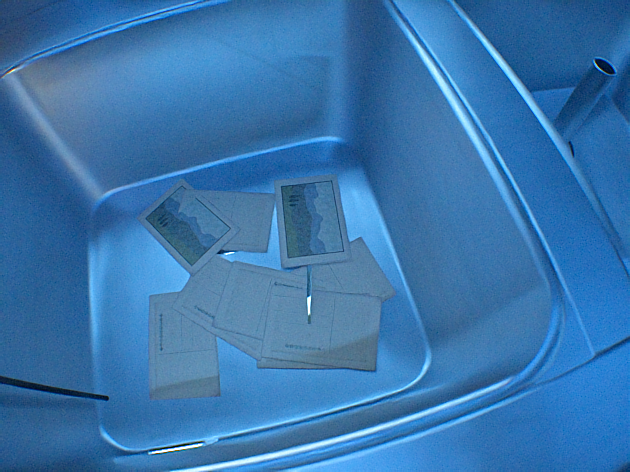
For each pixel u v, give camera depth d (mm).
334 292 483
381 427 189
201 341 464
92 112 429
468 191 293
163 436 413
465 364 325
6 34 373
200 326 472
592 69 406
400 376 441
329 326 466
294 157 581
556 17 460
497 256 271
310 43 436
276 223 533
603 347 199
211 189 560
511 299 262
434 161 340
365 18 392
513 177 253
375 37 394
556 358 199
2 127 354
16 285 340
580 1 435
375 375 443
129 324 474
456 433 184
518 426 184
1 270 321
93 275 504
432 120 323
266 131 552
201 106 478
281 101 508
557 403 187
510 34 480
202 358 455
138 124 471
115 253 519
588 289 216
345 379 442
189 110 477
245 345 460
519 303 252
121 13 360
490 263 283
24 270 360
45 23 371
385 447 183
